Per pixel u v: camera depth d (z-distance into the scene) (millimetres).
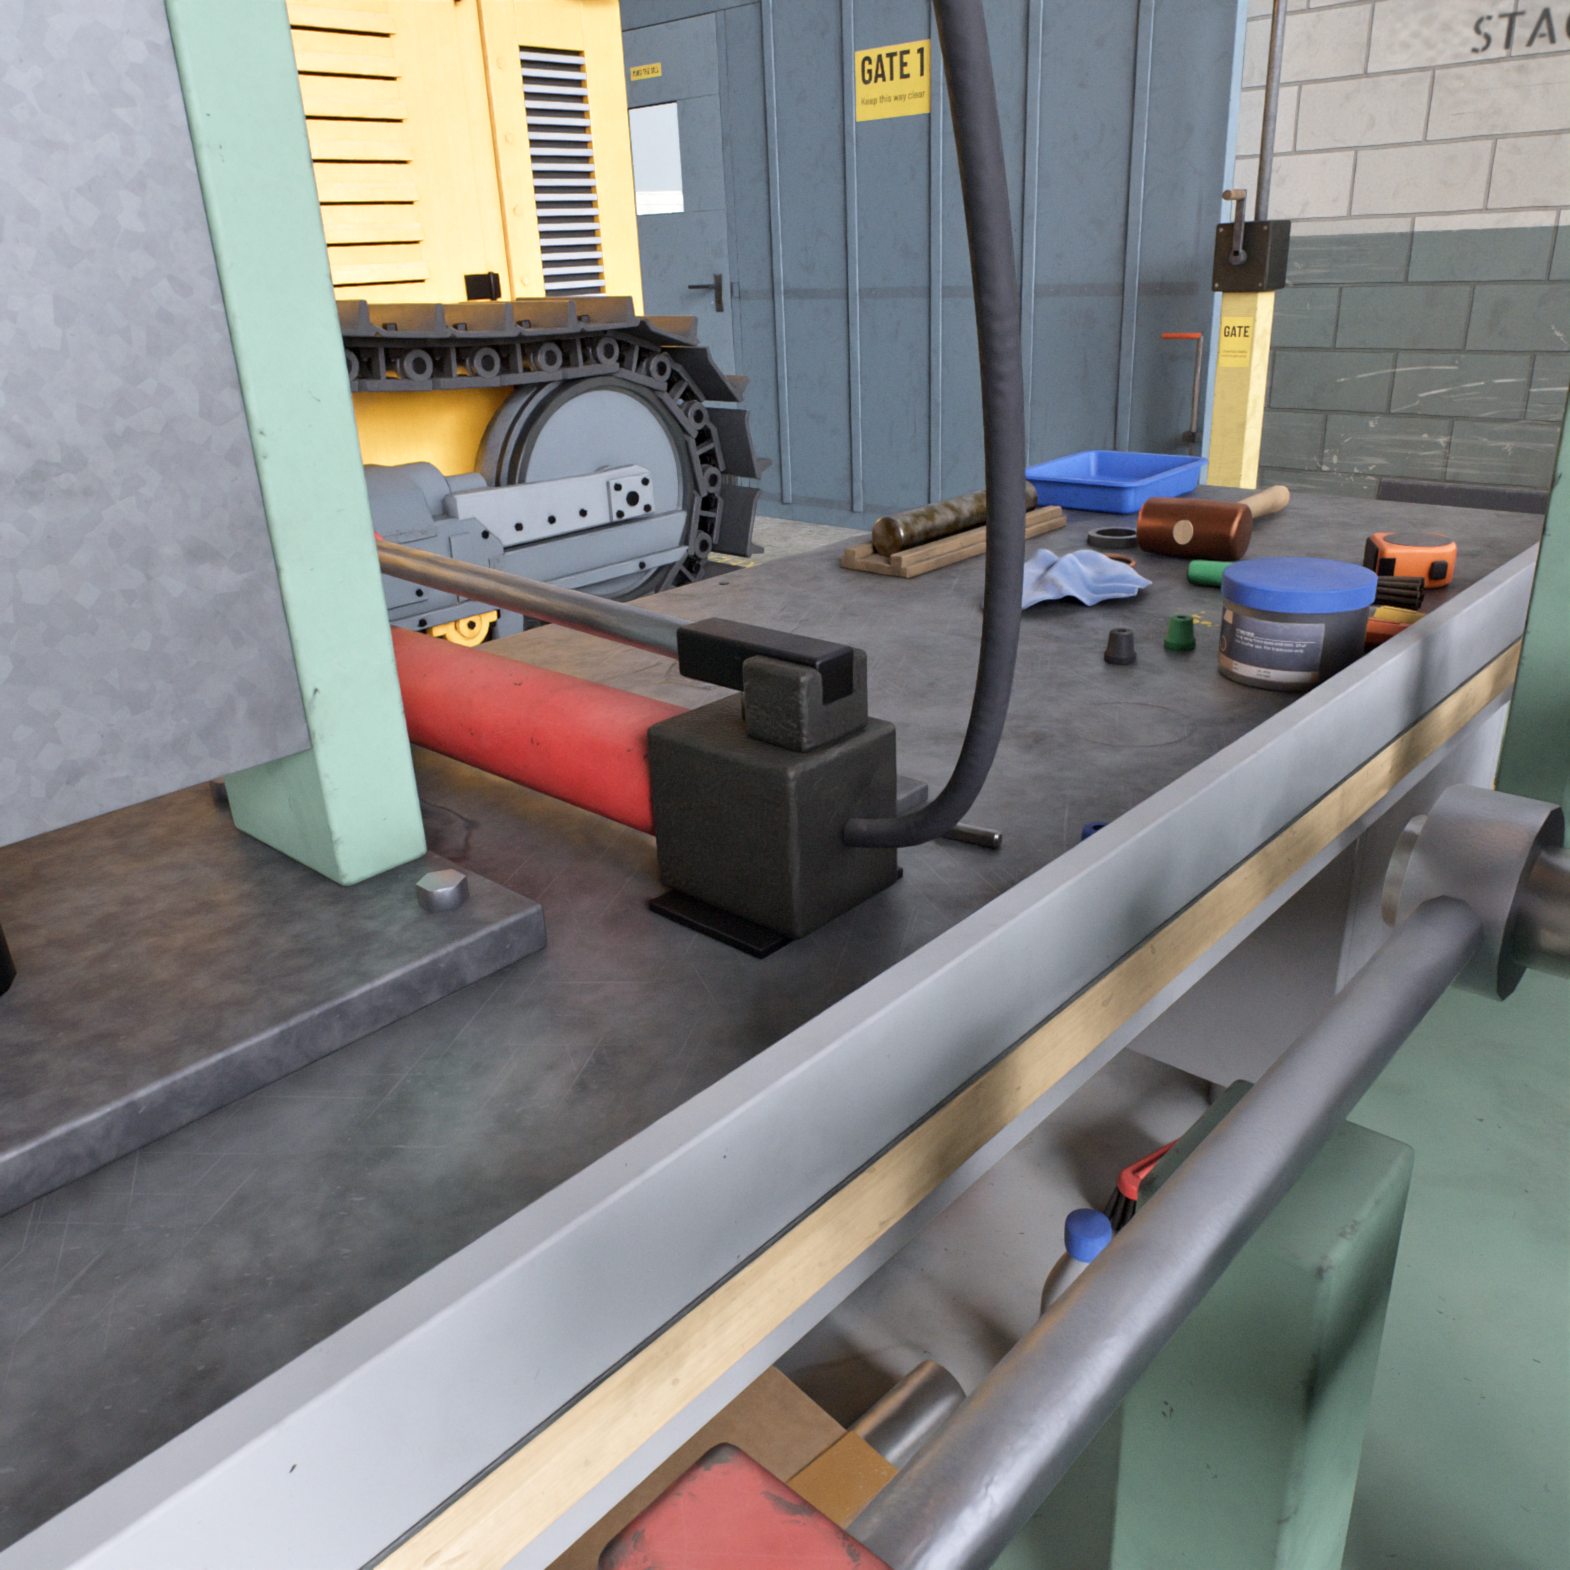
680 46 5515
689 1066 531
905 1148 489
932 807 570
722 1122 402
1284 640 910
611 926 645
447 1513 351
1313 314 4261
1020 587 497
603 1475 398
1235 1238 286
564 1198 372
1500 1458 482
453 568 771
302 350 560
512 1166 478
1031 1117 633
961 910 645
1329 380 4292
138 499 529
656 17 5554
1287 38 4058
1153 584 1220
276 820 669
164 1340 407
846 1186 465
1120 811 746
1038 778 797
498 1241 357
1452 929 394
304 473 574
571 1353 373
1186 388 4477
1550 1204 604
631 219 4068
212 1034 524
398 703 637
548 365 3456
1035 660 1018
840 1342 1282
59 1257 444
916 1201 505
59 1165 473
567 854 725
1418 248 3993
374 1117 509
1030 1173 1500
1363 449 4287
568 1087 522
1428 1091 686
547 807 788
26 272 481
